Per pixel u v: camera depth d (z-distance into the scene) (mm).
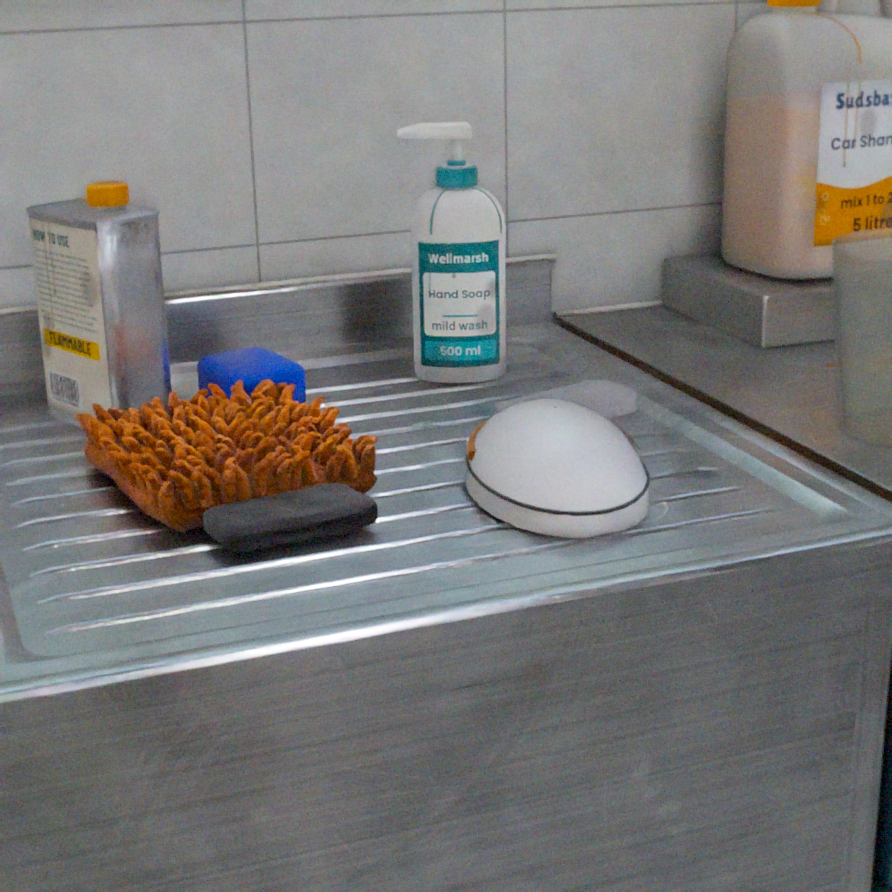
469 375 1317
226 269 1396
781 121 1384
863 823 1055
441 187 1288
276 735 850
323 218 1414
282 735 852
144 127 1332
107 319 1167
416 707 877
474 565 947
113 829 832
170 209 1361
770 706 972
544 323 1497
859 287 1408
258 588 921
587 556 957
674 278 1529
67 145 1313
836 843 1029
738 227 1465
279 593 909
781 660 964
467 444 1085
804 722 986
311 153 1392
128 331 1176
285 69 1360
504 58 1430
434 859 914
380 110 1403
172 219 1364
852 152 1396
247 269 1403
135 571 950
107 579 939
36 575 947
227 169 1369
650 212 1533
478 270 1288
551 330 1474
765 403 1233
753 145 1423
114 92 1314
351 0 1363
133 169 1339
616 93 1481
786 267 1420
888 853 1104
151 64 1318
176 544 991
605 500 985
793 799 1003
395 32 1386
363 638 845
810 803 1009
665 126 1510
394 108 1407
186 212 1367
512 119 1451
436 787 899
